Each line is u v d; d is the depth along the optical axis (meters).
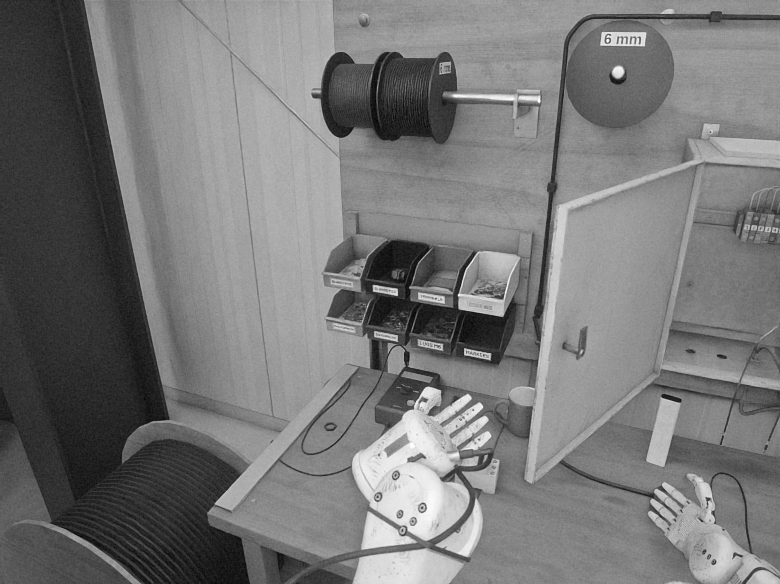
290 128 1.712
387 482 0.553
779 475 1.180
